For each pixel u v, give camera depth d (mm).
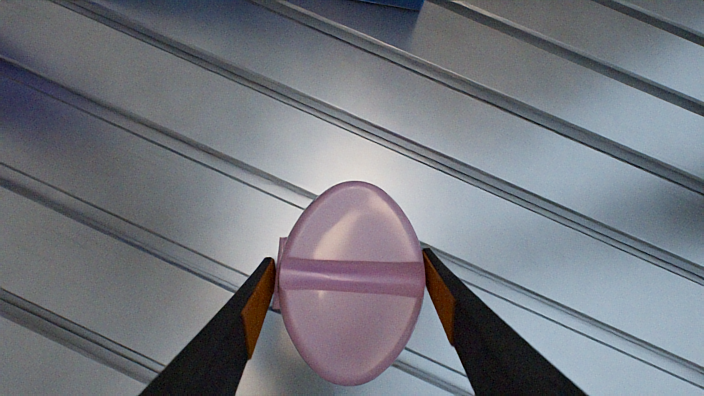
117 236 165
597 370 164
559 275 174
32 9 189
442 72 199
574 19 212
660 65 209
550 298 171
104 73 183
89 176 169
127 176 171
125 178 170
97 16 204
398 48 199
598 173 189
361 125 193
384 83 193
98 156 172
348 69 193
